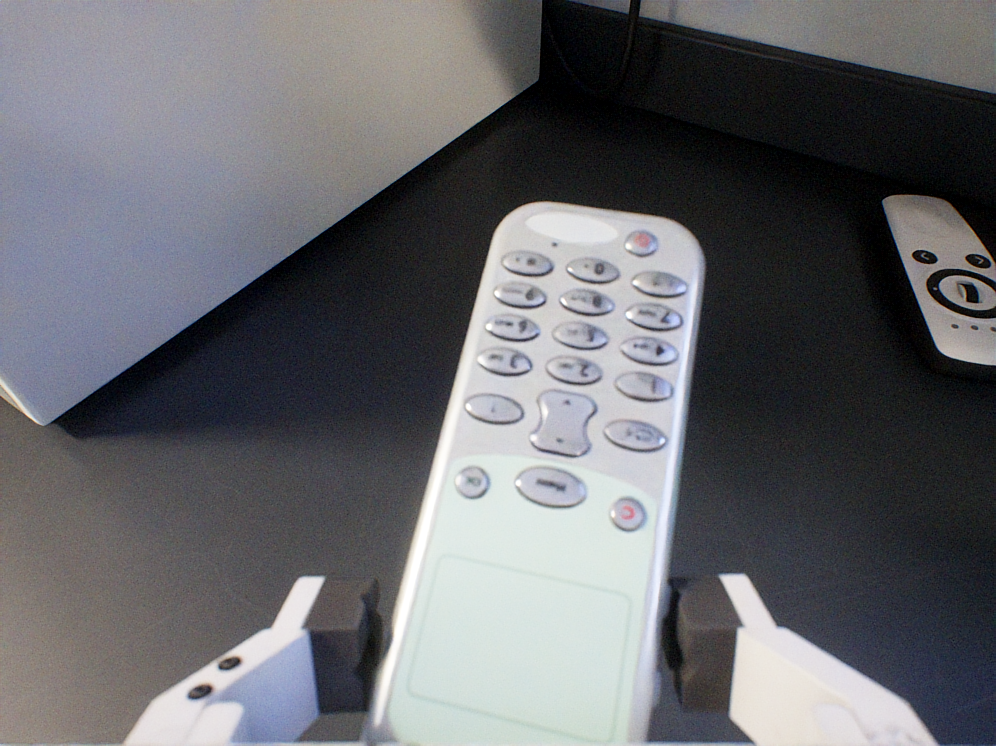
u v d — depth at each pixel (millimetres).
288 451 296
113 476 288
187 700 95
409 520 273
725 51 447
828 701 95
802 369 328
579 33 497
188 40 277
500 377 133
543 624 115
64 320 282
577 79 491
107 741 219
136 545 266
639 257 142
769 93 448
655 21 471
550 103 518
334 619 114
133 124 272
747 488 282
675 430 127
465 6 414
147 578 257
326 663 114
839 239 398
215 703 95
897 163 431
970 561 259
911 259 352
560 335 134
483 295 141
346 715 223
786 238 399
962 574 256
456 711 110
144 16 259
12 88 232
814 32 427
